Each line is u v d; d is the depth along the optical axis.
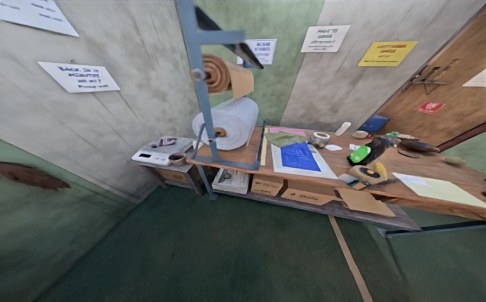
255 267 0.723
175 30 1.032
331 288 0.657
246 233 0.881
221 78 0.362
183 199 1.114
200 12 0.266
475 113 1.221
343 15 0.844
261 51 1.080
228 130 0.549
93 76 0.615
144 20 0.788
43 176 0.501
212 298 0.617
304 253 0.788
